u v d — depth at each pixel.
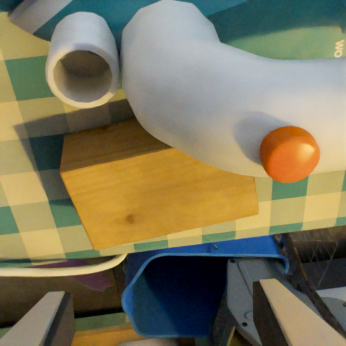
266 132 0.136
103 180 0.269
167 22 0.169
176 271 1.399
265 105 0.135
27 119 0.285
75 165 0.265
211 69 0.144
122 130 0.283
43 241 0.346
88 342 1.712
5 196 0.318
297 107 0.134
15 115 0.283
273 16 0.190
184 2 0.187
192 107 0.143
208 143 0.144
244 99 0.137
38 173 0.310
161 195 0.280
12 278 1.642
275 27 0.193
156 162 0.266
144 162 0.265
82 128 0.293
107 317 1.737
